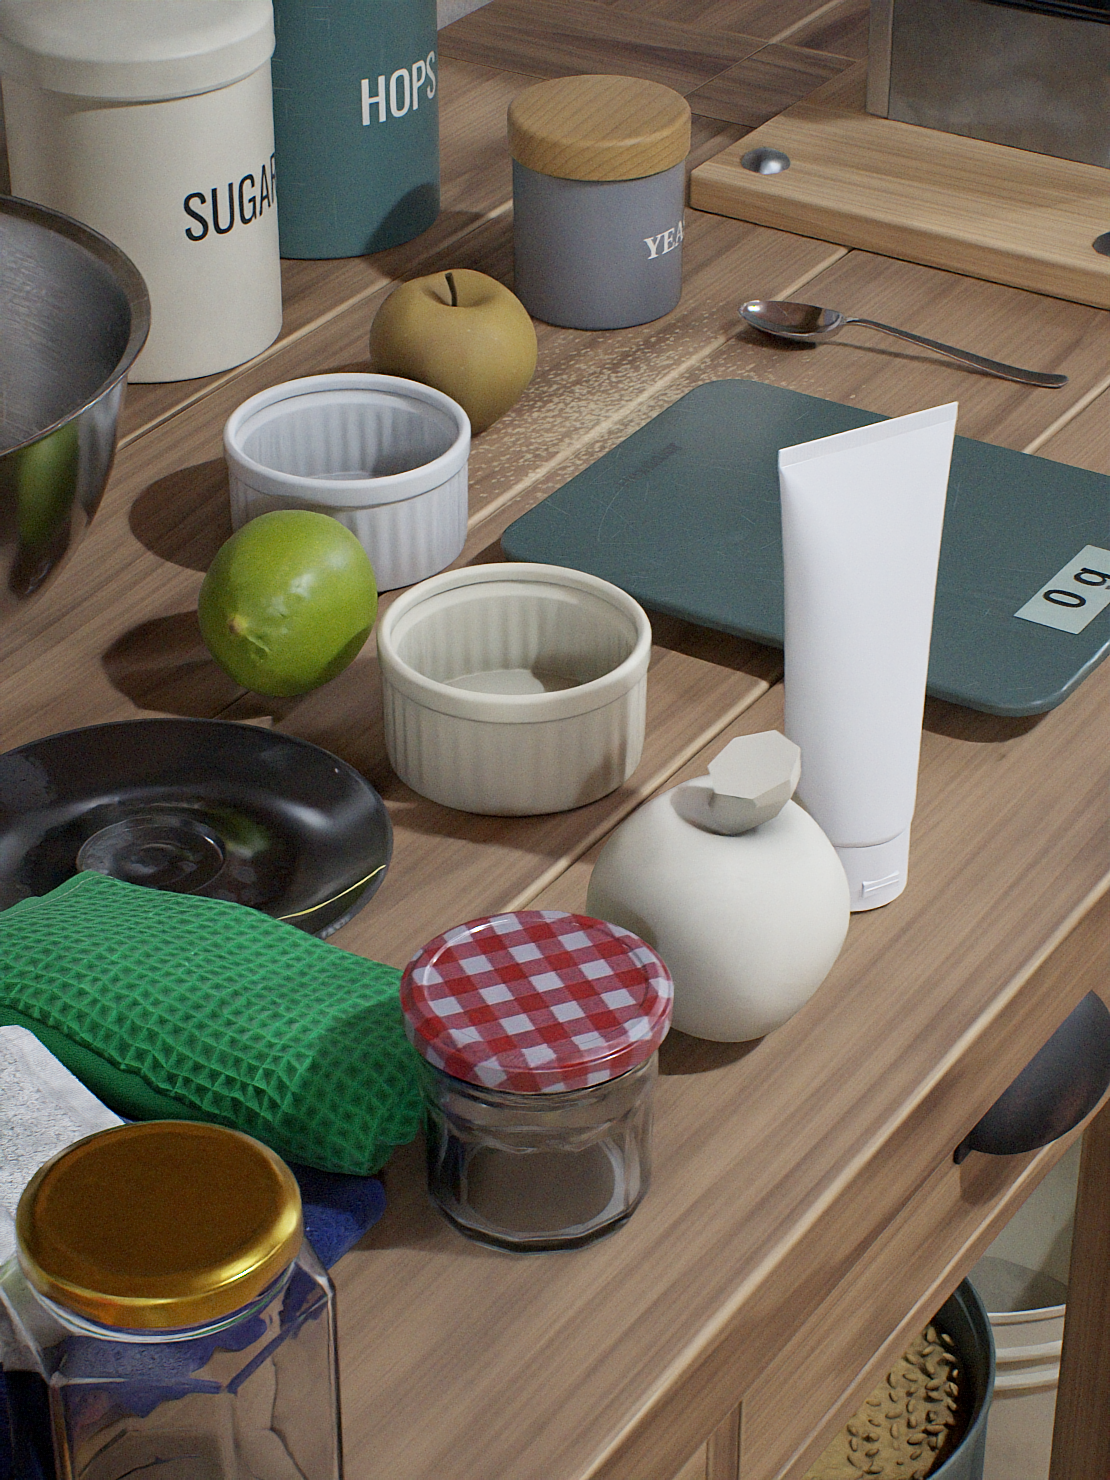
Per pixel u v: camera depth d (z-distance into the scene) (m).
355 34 1.445
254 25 1.346
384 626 1.136
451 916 1.077
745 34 1.727
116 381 1.113
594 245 1.413
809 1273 0.965
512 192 1.437
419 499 1.236
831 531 1.011
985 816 1.125
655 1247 0.944
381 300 1.461
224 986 0.979
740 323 1.442
